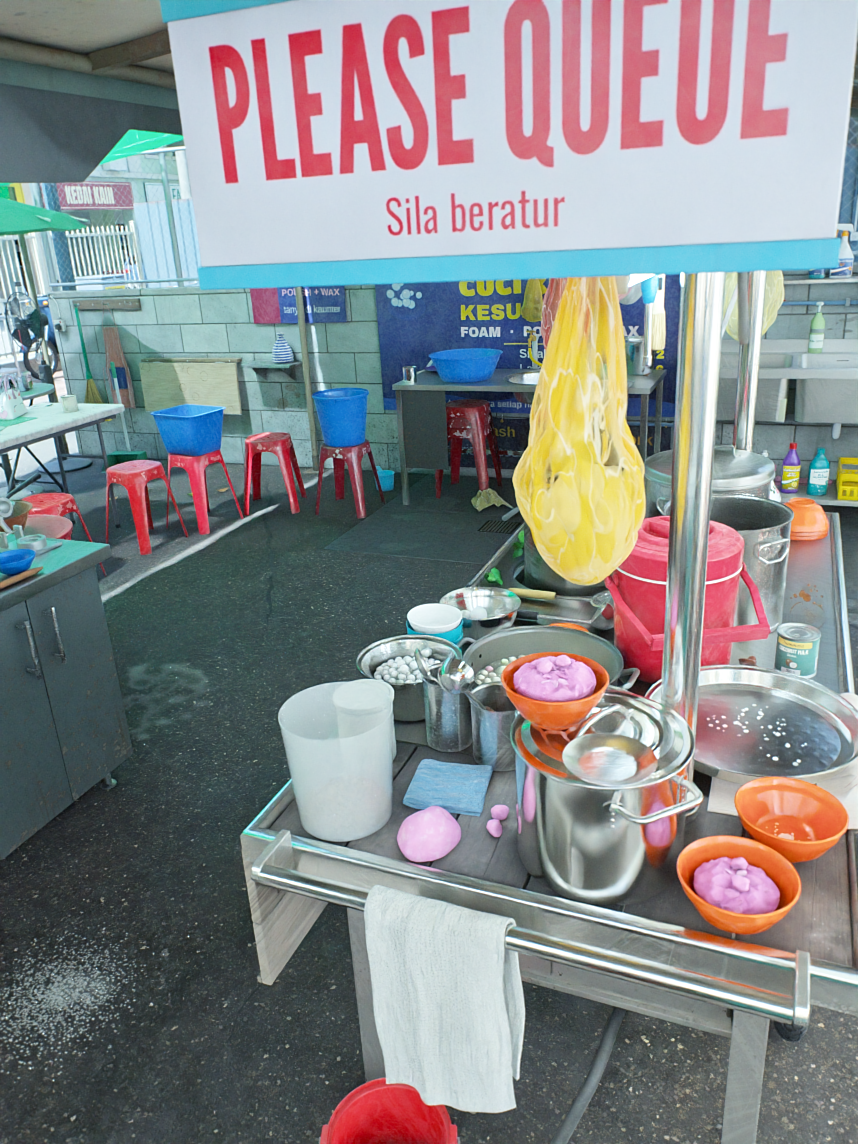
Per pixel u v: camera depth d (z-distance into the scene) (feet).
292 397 20.683
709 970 3.431
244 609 13.328
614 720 3.809
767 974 3.334
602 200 2.345
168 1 2.601
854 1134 5.310
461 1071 3.693
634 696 4.025
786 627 5.416
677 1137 5.353
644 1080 5.717
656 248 2.330
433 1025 3.682
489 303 18.031
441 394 16.717
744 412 7.214
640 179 2.292
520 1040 3.663
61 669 8.063
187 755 9.632
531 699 3.612
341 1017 6.306
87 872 7.921
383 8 2.385
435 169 2.484
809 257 2.202
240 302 20.314
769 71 2.103
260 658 11.749
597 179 2.332
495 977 3.458
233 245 2.810
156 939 7.108
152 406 21.900
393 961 3.672
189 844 8.204
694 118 2.197
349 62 2.470
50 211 18.272
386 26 2.398
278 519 17.463
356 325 19.410
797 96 2.099
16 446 14.634
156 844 8.231
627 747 3.562
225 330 20.728
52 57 3.929
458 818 4.255
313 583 14.163
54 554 8.159
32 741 7.818
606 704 3.938
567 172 2.354
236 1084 5.854
